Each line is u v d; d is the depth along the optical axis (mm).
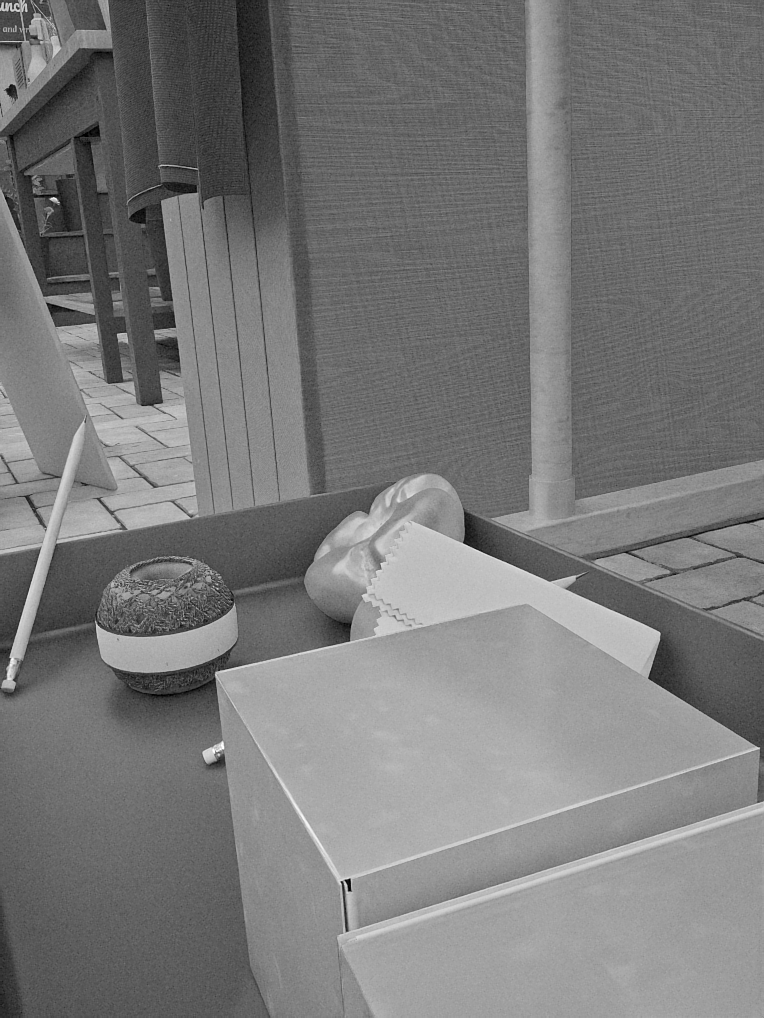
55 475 1813
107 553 571
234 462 1219
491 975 157
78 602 570
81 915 331
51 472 1817
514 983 155
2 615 552
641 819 208
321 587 530
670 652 430
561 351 709
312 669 270
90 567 569
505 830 194
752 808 196
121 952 312
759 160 1169
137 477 1788
